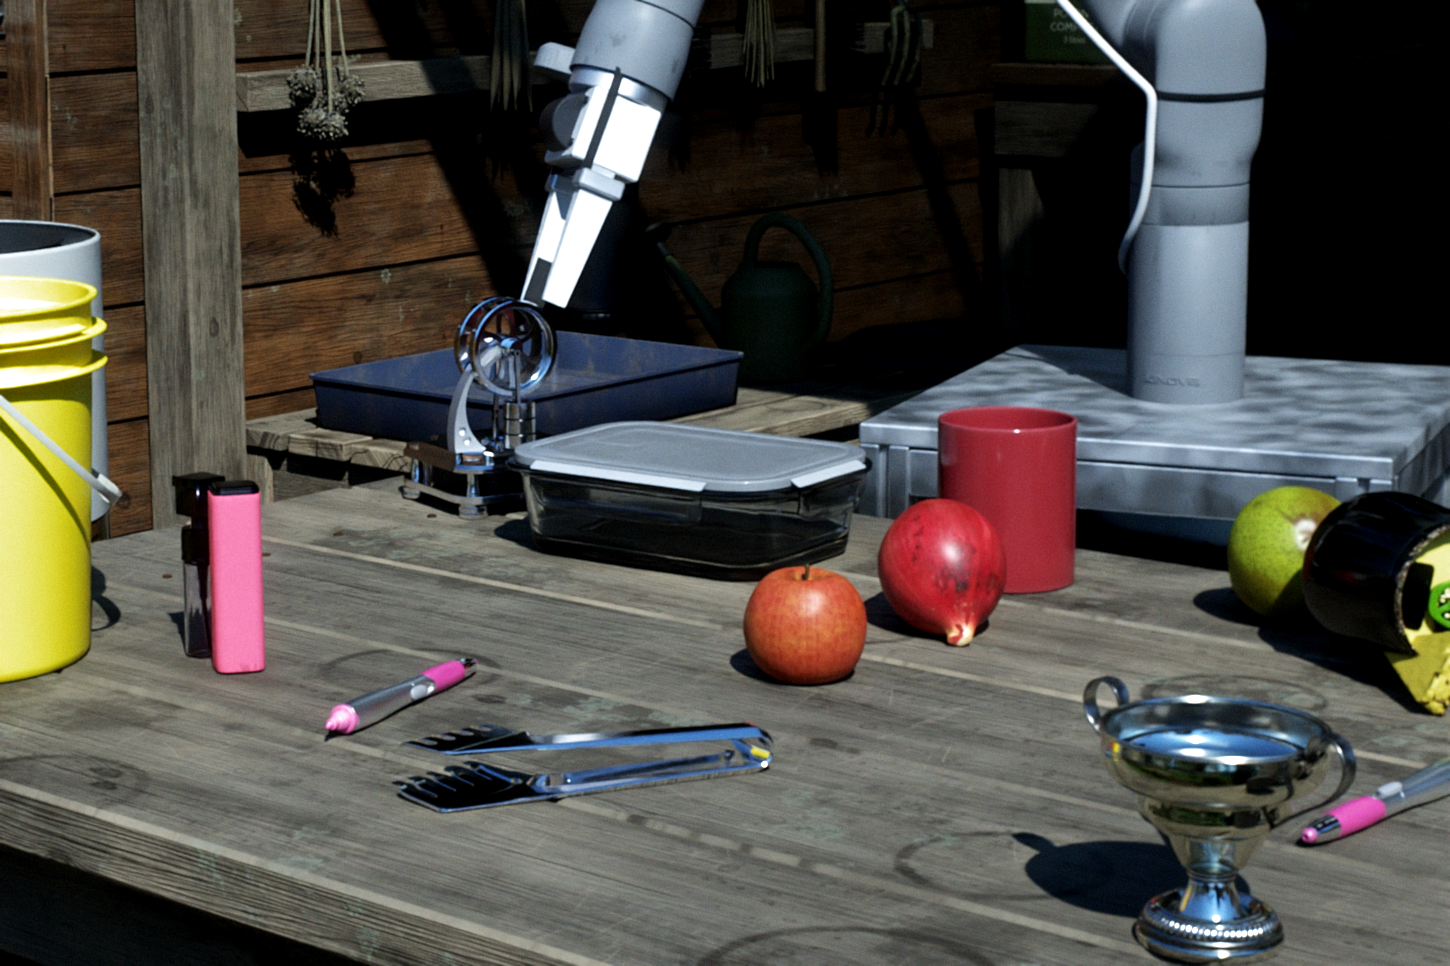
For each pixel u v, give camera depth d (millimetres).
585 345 3859
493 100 3881
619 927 1221
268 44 3680
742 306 3853
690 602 1767
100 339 2073
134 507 3599
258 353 3721
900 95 4628
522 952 1208
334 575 1855
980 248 4825
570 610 1753
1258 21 2358
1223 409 2370
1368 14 4774
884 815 1358
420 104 3882
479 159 3973
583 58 2051
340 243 3801
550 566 1867
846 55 4341
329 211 3784
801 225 3839
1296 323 4709
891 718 1515
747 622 1584
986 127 4806
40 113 3422
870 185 4595
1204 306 2381
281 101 3641
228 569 1614
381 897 1266
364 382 3525
